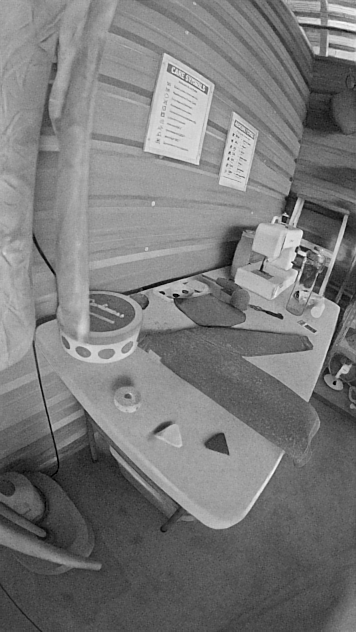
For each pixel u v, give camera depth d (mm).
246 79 677
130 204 651
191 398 457
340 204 1289
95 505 767
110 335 464
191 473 322
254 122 862
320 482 944
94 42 106
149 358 535
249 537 714
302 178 1401
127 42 342
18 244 216
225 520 260
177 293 829
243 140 837
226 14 392
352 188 1191
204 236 974
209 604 450
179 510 523
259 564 599
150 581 527
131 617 377
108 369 483
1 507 286
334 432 1244
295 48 719
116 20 269
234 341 615
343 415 1275
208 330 642
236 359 557
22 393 625
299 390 515
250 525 764
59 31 115
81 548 497
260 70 670
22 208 206
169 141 597
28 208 219
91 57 114
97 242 611
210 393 446
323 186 1327
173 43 397
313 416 425
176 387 475
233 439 386
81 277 199
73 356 487
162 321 672
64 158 163
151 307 726
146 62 399
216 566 600
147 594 476
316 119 1152
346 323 1159
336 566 519
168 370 513
